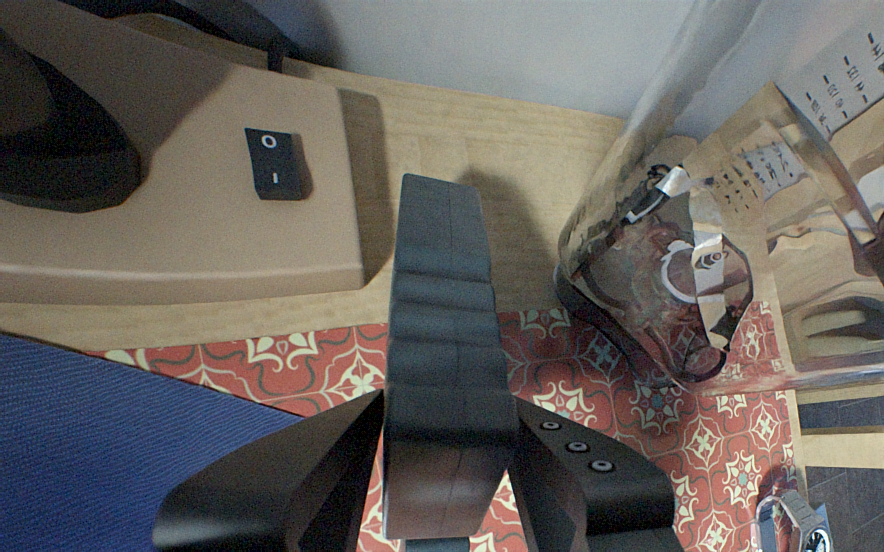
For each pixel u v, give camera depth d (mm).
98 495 149
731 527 297
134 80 138
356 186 194
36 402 143
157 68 140
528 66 224
